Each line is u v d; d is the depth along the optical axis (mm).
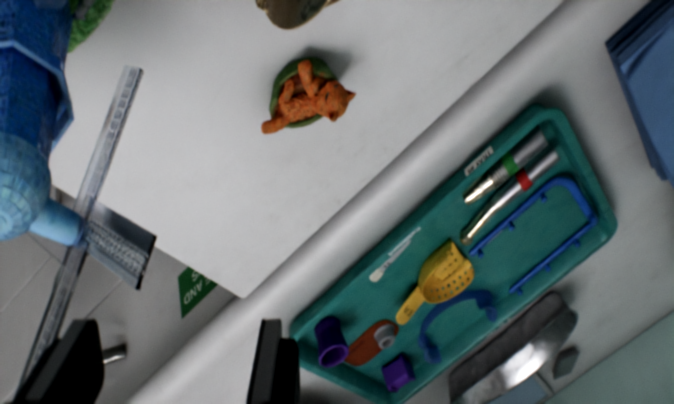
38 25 289
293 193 507
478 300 708
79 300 830
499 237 639
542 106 525
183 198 472
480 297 705
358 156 503
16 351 890
